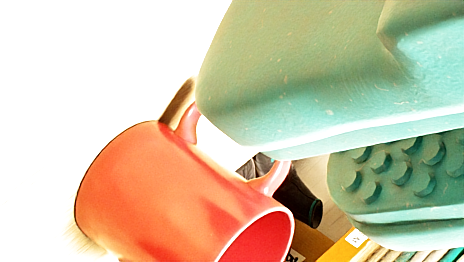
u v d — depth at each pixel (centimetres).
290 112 9.9
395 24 8.0
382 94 8.9
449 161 10.7
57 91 49.0
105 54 50.4
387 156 11.7
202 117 61.0
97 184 53.9
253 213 51.0
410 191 11.1
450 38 7.8
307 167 269.0
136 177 53.0
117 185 53.3
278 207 52.4
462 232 10.9
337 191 12.1
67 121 50.8
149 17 51.6
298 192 221.6
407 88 8.7
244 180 54.0
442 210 10.7
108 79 51.7
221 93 10.6
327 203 260.0
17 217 51.8
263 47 10.4
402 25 7.9
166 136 55.3
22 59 45.9
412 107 8.9
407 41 8.0
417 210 10.9
